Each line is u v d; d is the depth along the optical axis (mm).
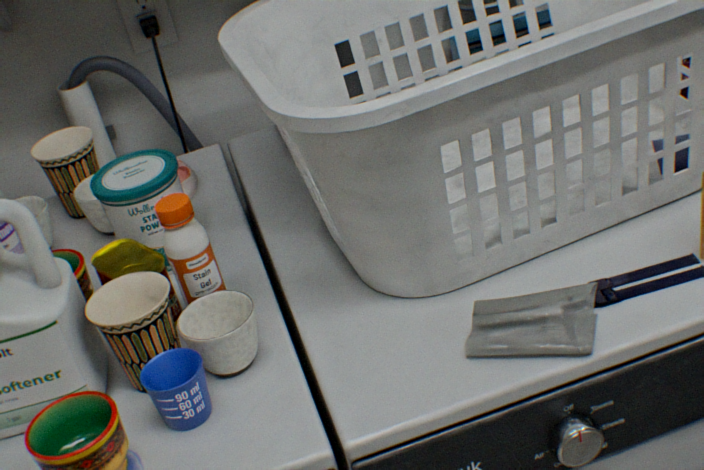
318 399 1258
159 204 1113
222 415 1066
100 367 1132
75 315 1088
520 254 1162
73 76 1577
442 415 1007
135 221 1259
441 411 1007
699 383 1078
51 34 1588
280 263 1279
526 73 1019
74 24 1590
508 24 1369
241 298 1123
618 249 1160
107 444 978
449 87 973
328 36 1301
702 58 1095
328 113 971
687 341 1053
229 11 1646
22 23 1568
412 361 1075
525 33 1518
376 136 1000
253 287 1247
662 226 1179
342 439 1004
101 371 1131
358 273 1207
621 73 1065
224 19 1650
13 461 1072
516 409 1027
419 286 1146
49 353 1058
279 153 1520
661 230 1173
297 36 1288
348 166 1032
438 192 1065
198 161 1553
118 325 1048
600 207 1167
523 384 1017
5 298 1054
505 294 1136
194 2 1624
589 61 1040
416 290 1151
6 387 1068
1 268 1093
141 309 1134
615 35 1009
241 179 1485
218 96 1710
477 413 1018
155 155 1306
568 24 1395
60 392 1084
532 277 1151
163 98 1635
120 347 1077
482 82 983
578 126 1085
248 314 1124
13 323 1033
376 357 1093
